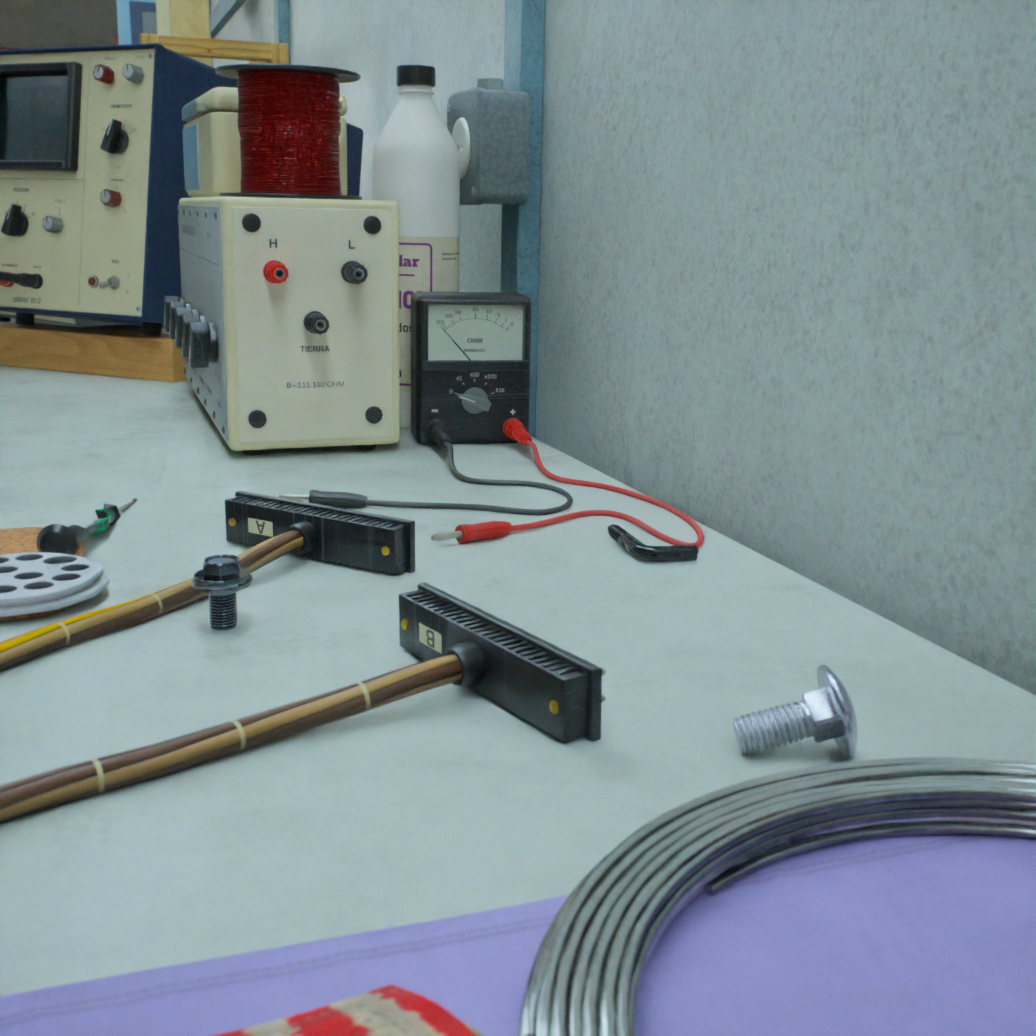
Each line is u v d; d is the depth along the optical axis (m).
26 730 0.394
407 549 0.571
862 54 0.576
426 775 0.369
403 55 1.358
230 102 0.905
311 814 0.344
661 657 0.472
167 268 1.164
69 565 0.533
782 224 0.650
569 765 0.378
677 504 0.786
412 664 0.416
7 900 0.298
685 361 0.764
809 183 0.624
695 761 0.383
